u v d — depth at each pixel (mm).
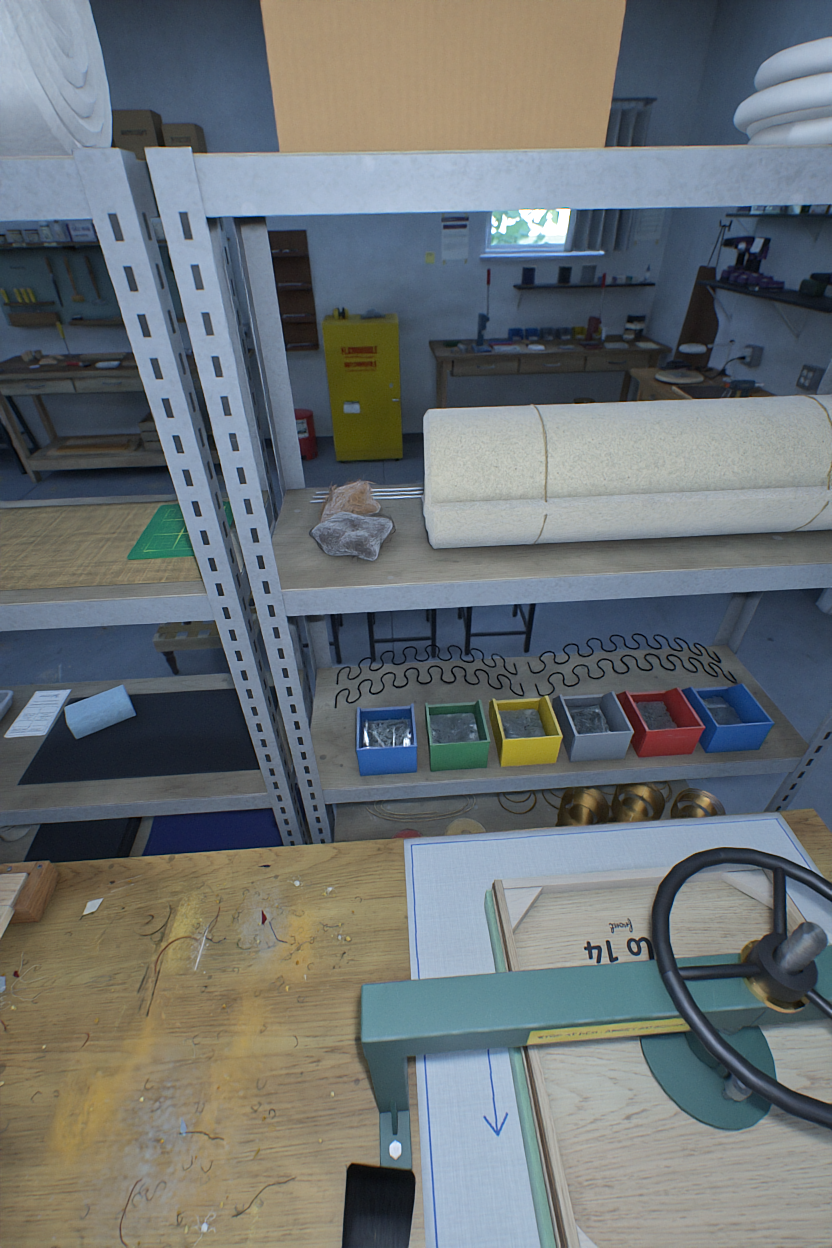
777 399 736
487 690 1177
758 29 3264
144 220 482
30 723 1120
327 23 438
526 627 2681
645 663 1238
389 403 4556
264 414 5025
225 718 1123
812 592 3079
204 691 1187
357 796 998
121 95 3693
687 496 707
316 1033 784
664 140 4030
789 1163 627
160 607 716
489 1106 716
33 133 497
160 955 870
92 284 4312
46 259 4154
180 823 1343
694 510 714
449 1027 521
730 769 1027
